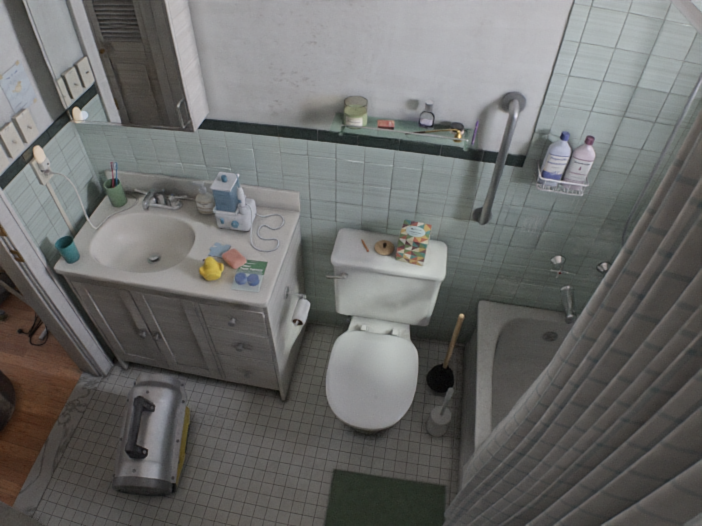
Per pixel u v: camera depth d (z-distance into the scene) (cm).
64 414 227.0
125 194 206.7
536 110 155.1
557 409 95.5
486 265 212.7
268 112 174.5
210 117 180.3
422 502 205.0
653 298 62.1
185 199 209.4
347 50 151.8
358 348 206.5
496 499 129.4
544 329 226.1
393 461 217.7
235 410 232.6
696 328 51.3
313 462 216.8
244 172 197.3
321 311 260.9
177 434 199.4
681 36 126.8
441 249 200.2
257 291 176.9
